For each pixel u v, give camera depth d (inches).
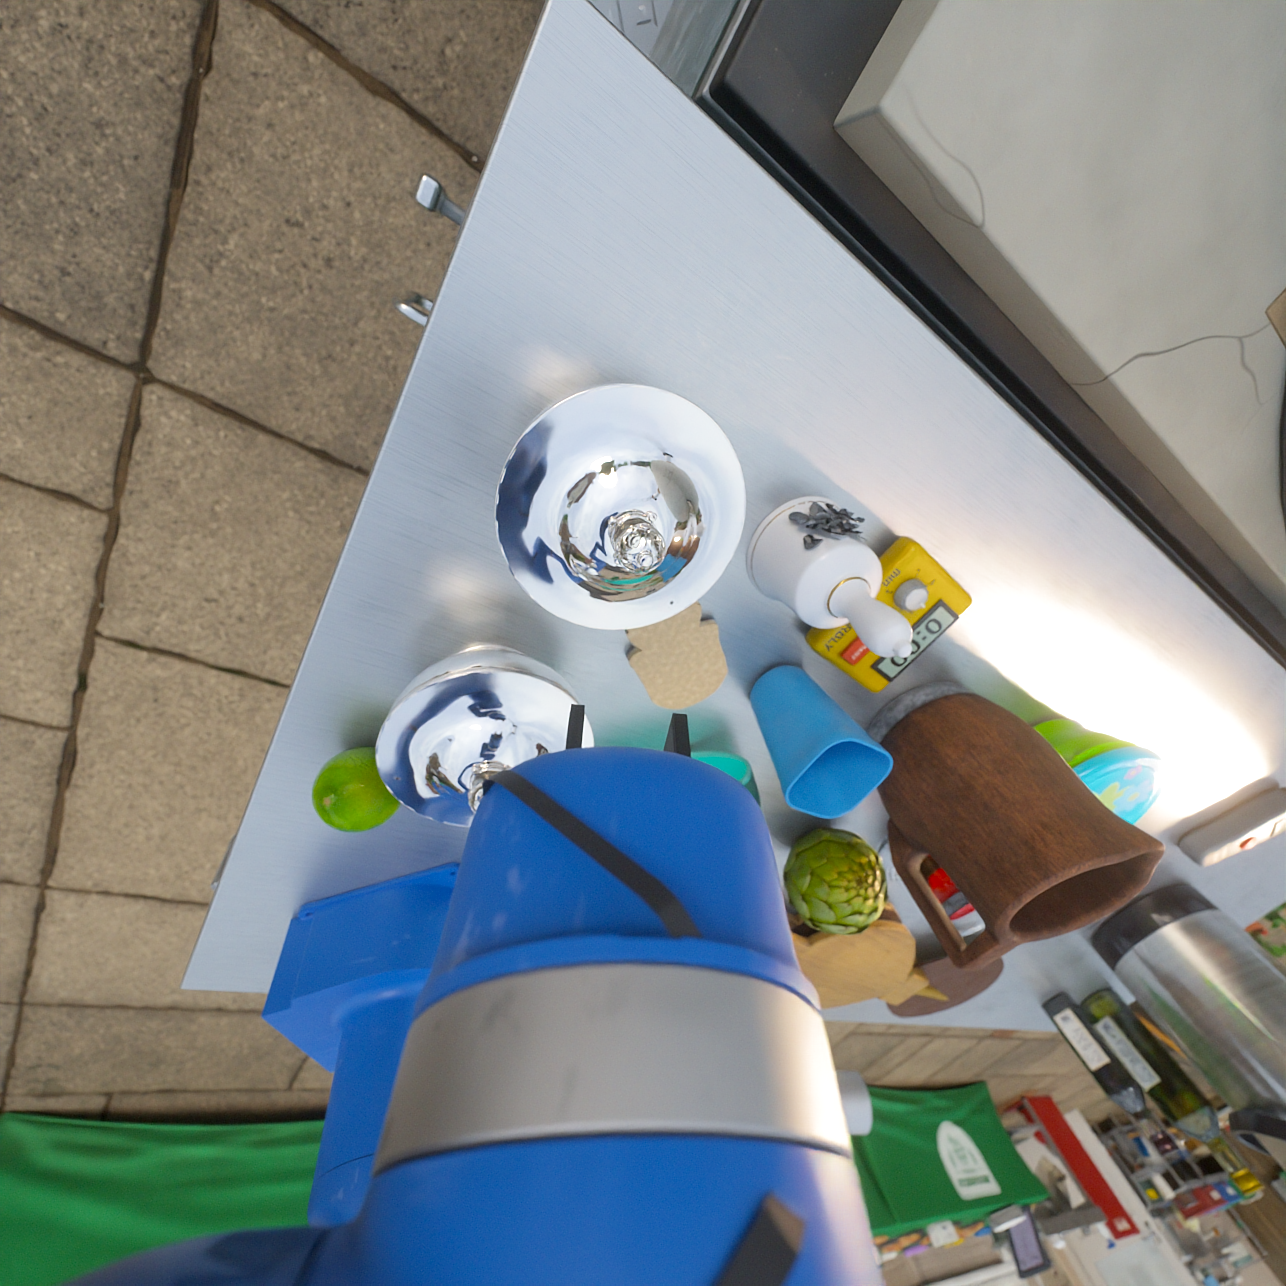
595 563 10.51
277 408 43.97
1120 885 15.45
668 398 9.81
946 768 16.44
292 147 36.56
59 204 35.57
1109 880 15.74
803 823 21.97
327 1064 18.02
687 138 10.03
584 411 9.60
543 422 9.56
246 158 36.36
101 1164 83.19
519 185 9.86
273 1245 2.84
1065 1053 199.95
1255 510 18.48
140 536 46.51
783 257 11.38
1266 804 29.36
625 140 9.86
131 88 33.71
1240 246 13.53
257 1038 86.99
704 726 17.93
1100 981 40.72
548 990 3.30
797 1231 2.70
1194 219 12.93
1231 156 12.38
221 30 33.32
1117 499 20.68
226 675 54.65
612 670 15.93
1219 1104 323.08
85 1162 82.58
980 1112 182.84
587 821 4.67
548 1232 2.54
